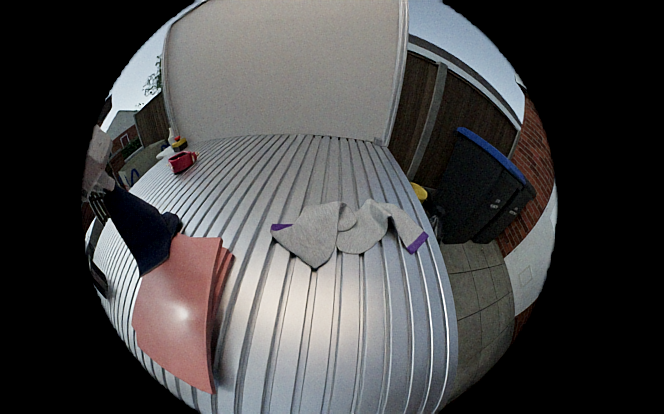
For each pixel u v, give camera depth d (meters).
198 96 0.432
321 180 0.346
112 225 0.162
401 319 0.141
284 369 0.097
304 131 0.576
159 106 1.028
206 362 0.066
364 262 0.209
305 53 0.343
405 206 0.297
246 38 0.274
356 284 0.182
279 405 0.055
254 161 0.408
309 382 0.086
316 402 0.063
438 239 0.873
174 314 0.094
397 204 0.301
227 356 0.094
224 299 0.150
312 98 0.473
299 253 0.201
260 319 0.141
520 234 0.624
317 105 0.492
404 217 0.269
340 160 0.449
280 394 0.069
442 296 0.155
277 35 0.282
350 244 0.226
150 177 0.369
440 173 1.390
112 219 0.068
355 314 0.152
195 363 0.059
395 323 0.138
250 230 0.237
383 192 0.340
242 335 0.121
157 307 0.088
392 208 0.286
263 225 0.247
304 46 0.322
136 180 0.989
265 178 0.345
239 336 0.119
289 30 0.269
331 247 0.220
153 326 0.064
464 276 0.863
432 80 0.749
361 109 0.483
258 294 0.174
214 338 0.107
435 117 0.968
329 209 0.255
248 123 0.555
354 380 0.087
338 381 0.087
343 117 0.517
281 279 0.183
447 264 0.983
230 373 0.077
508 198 0.570
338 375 0.094
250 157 0.430
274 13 0.201
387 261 0.207
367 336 0.130
